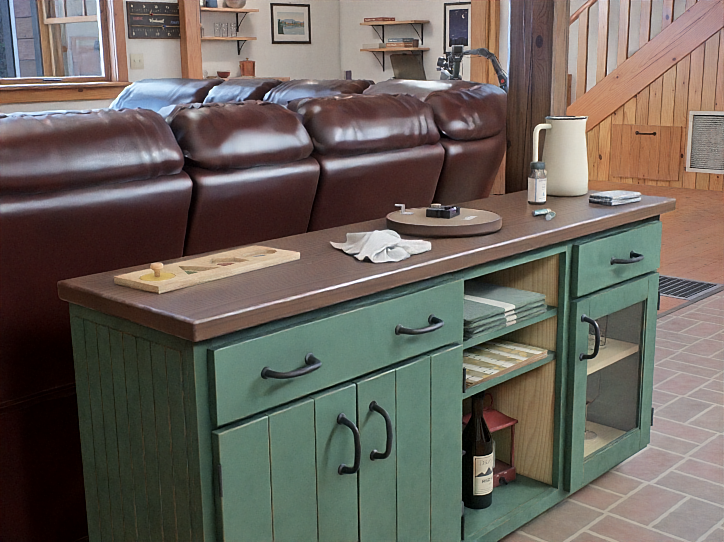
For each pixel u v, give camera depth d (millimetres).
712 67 7672
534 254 2075
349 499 1711
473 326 1982
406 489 1830
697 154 7889
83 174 1797
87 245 1866
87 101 6867
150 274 1623
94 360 1636
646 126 8129
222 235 2124
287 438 1573
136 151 1886
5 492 1973
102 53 6985
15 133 1733
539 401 2308
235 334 1483
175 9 7272
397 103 2486
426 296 1788
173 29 7284
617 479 2569
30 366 1915
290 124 2195
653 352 2532
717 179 7802
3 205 1701
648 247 2422
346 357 1650
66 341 1950
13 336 1848
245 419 1519
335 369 1634
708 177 7851
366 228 2100
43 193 1767
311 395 1622
